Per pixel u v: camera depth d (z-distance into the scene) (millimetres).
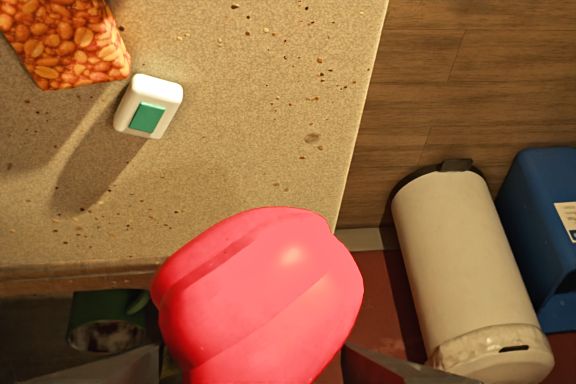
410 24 1555
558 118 1906
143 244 431
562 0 1573
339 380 1822
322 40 325
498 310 1652
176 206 406
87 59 293
